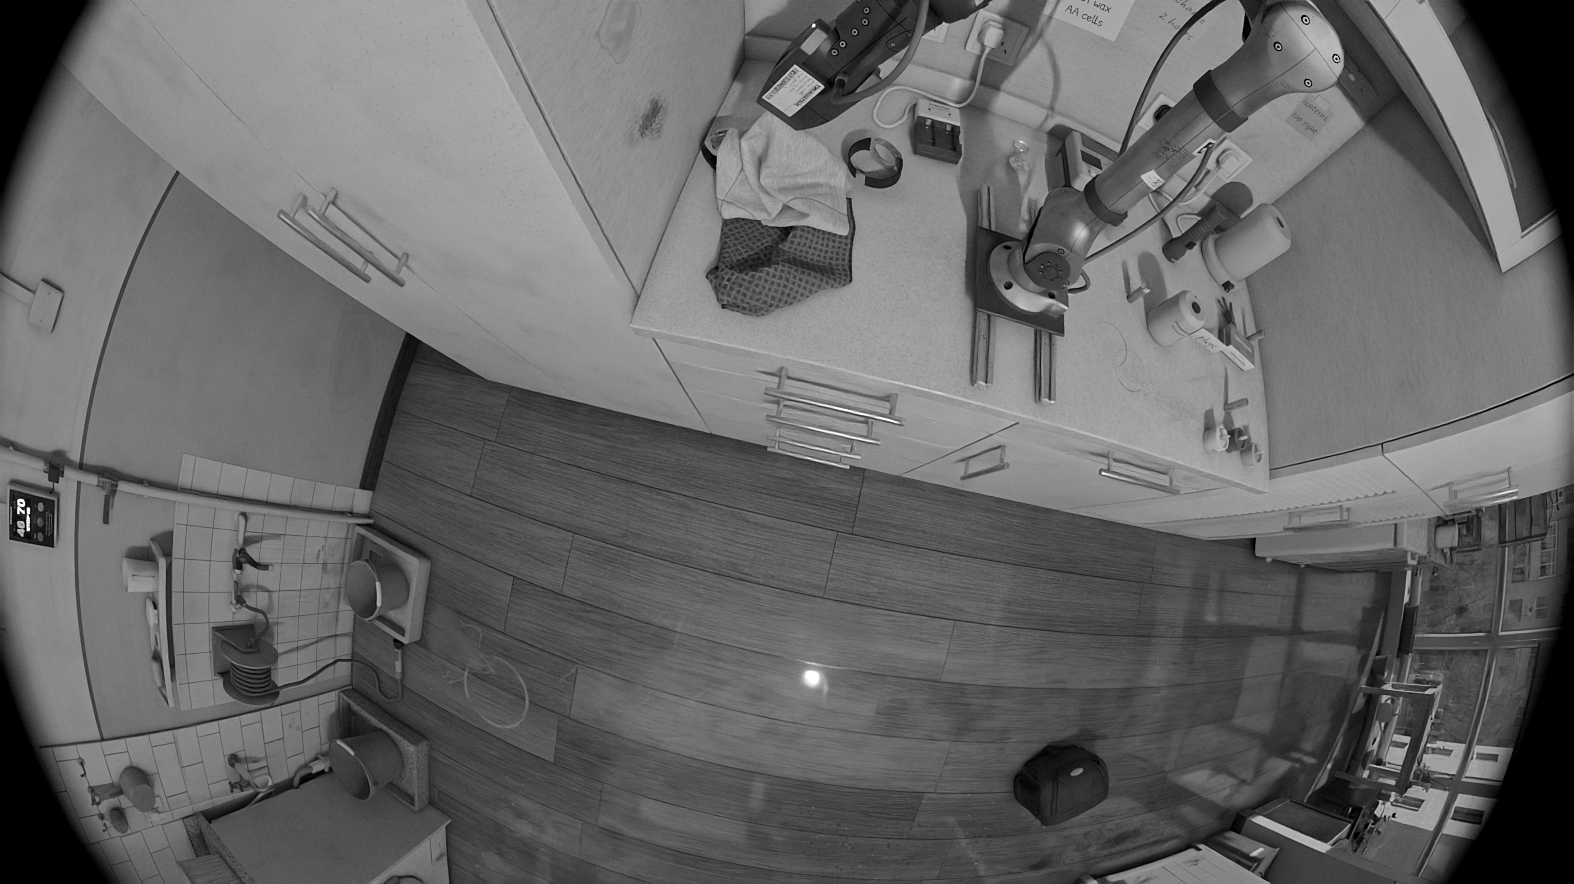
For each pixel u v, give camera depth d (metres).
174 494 0.449
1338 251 0.337
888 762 1.174
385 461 1.349
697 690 1.223
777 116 0.437
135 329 0.294
